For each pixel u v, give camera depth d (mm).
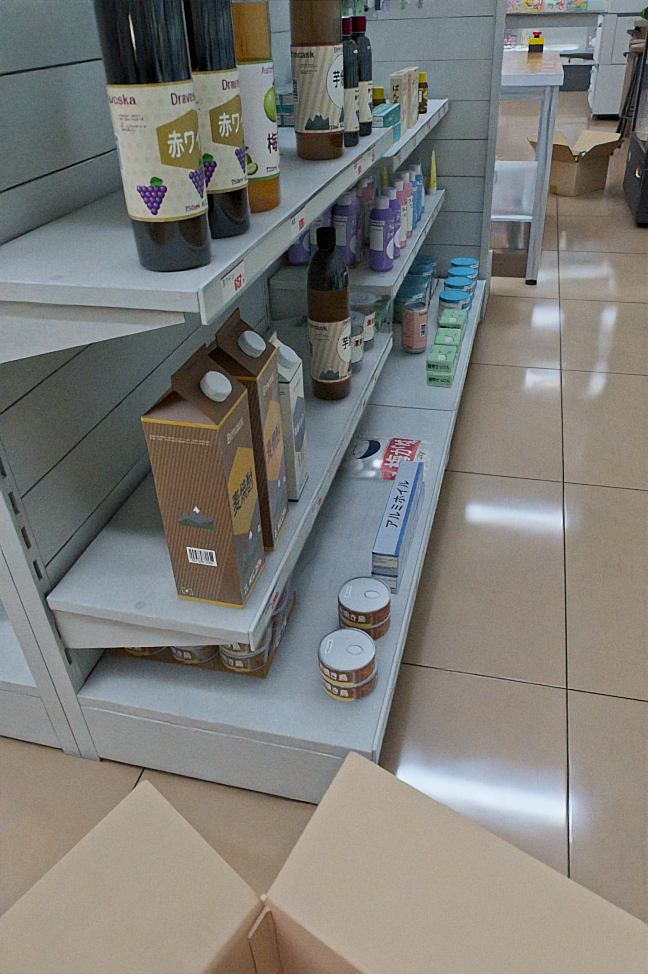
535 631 1248
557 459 1700
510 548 1437
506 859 585
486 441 1781
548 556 1412
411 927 575
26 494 837
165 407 728
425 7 1965
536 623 1264
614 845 929
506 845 591
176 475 763
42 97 787
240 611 854
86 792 1025
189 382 725
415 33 2006
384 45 2041
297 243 1590
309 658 1021
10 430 797
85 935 564
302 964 645
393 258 1632
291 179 960
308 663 1014
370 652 944
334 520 1289
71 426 909
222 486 757
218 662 1020
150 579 905
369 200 1681
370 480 1390
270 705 956
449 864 594
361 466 1384
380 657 1017
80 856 597
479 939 558
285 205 839
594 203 3707
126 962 562
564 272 2817
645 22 4937
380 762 1047
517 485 1618
